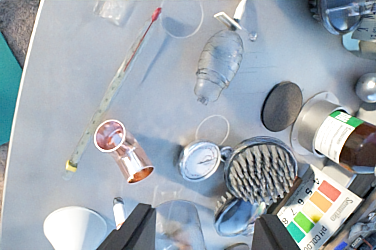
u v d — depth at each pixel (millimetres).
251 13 202
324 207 260
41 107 213
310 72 241
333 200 252
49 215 267
